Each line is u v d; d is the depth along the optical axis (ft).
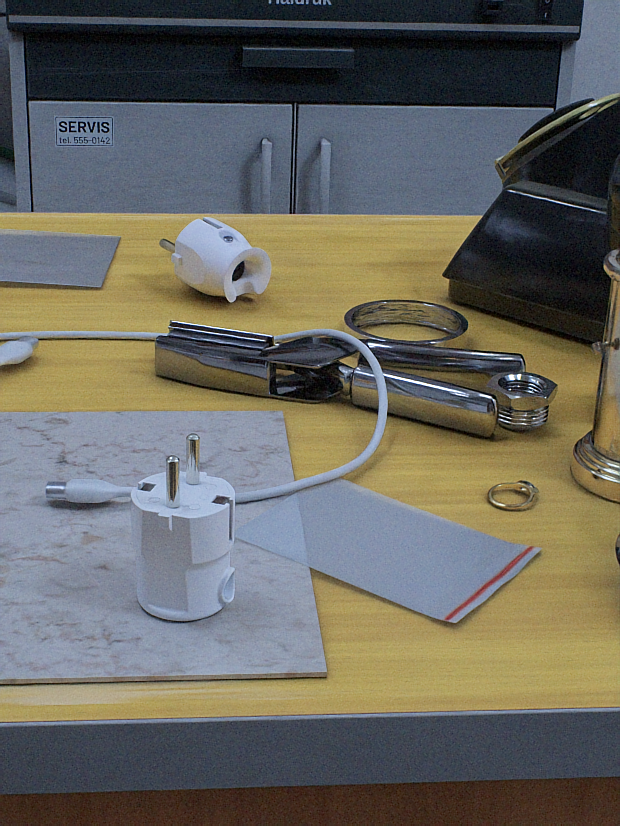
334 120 6.241
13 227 3.117
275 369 2.341
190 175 6.284
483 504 2.028
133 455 2.114
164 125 6.187
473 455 2.169
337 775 1.601
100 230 3.117
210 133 6.218
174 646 1.668
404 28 6.041
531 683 1.638
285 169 6.309
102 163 6.230
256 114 6.201
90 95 6.109
